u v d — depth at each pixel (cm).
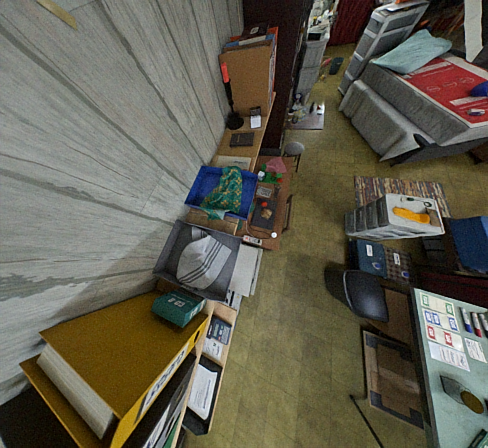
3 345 22.2
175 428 37.0
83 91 25.2
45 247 24.7
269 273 172.7
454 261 117.3
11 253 21.3
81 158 26.9
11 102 18.7
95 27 24.8
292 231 187.7
